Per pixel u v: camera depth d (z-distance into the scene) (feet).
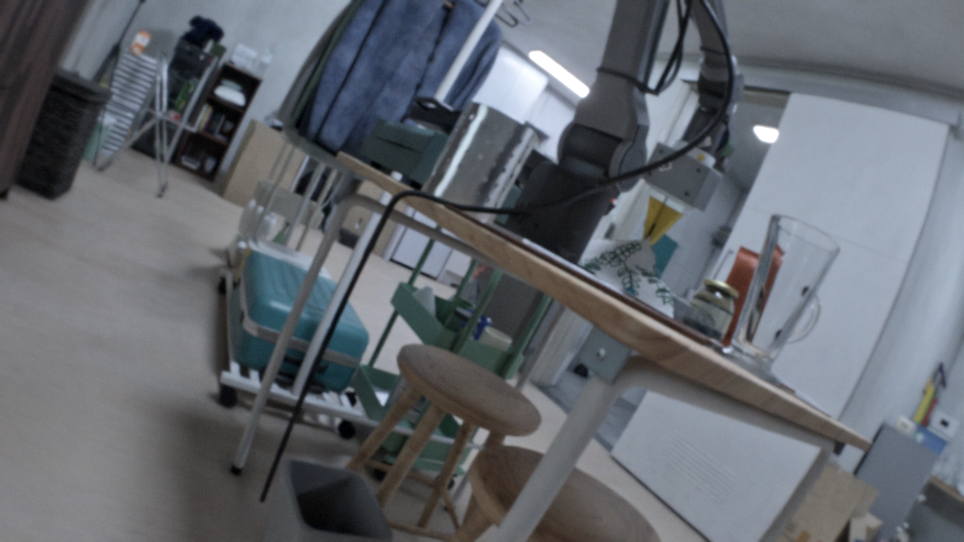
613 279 2.429
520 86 15.801
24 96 3.625
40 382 2.605
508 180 2.074
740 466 6.440
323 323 4.239
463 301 5.499
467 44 4.009
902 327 6.101
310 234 13.350
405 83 5.044
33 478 1.912
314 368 1.782
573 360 13.594
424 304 5.051
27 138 4.236
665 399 7.823
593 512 2.207
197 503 2.753
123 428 2.892
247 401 4.312
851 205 6.314
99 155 8.704
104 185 7.249
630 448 7.980
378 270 13.566
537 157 2.655
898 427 7.154
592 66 13.736
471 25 5.203
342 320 4.700
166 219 7.690
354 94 4.942
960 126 5.158
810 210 6.851
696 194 2.324
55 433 2.345
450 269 16.848
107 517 2.119
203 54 11.126
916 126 5.652
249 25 13.126
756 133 10.923
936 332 7.898
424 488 4.585
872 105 6.305
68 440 2.389
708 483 6.706
